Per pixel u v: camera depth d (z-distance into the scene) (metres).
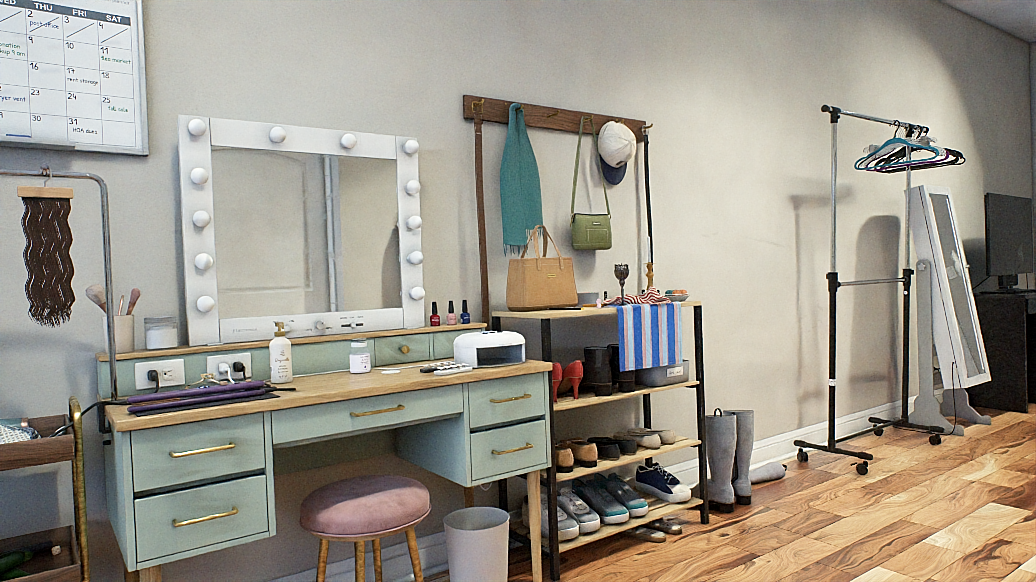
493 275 2.554
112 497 1.644
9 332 1.699
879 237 4.264
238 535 1.543
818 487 3.129
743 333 3.446
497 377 1.948
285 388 1.720
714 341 3.311
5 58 1.686
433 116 2.408
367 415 1.727
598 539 2.617
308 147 2.042
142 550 1.431
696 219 3.238
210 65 1.978
